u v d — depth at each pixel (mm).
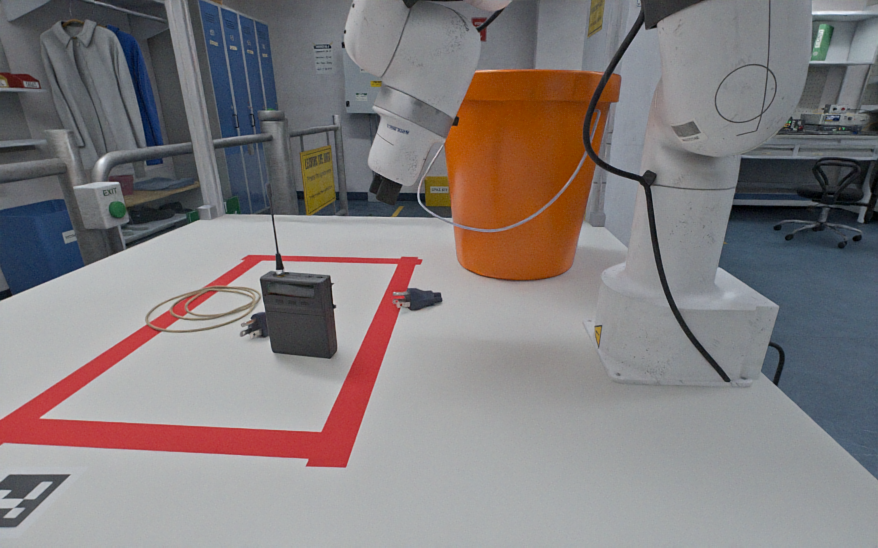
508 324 527
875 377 1918
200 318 529
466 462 322
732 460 326
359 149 5200
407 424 360
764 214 4883
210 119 3646
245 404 382
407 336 498
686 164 377
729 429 358
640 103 2028
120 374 423
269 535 266
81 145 2732
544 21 4425
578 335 503
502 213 612
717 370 400
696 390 407
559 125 557
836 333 2293
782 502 292
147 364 439
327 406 381
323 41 4813
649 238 408
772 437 349
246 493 295
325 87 4978
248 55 4089
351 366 439
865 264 3326
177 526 271
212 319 533
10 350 462
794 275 3091
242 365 439
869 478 311
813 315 2491
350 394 396
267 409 376
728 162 374
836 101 4738
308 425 358
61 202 2692
